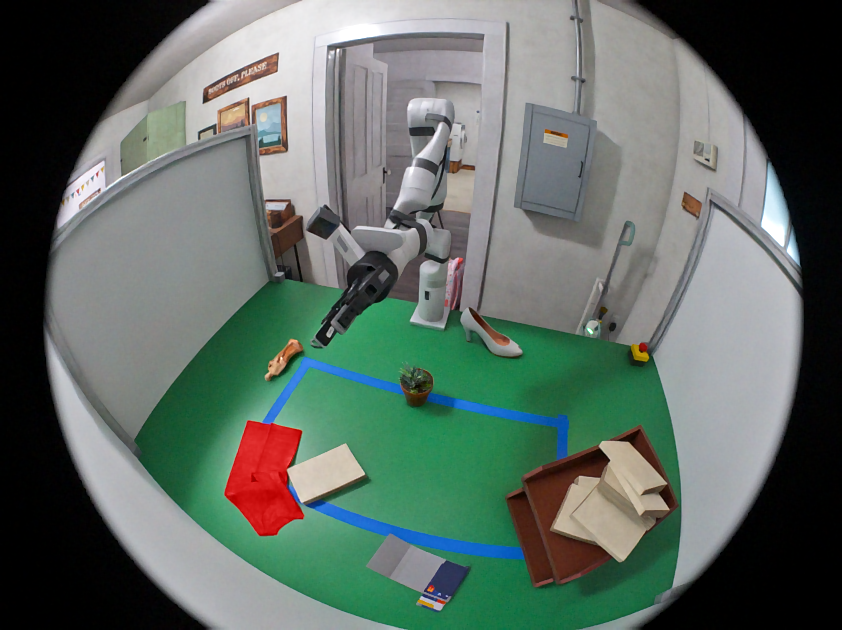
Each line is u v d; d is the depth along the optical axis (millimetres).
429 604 389
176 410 702
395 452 711
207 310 948
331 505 579
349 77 1453
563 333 1090
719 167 627
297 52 1175
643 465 436
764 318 316
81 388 309
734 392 417
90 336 386
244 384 836
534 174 1319
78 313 326
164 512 281
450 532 544
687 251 1048
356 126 1804
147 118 1054
